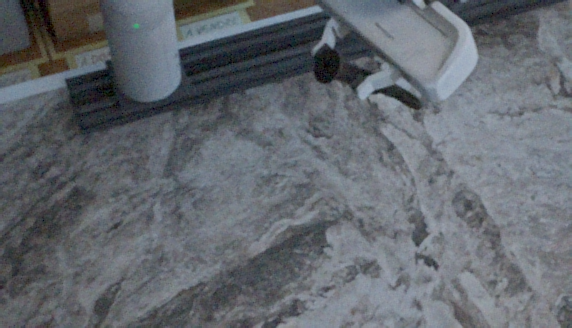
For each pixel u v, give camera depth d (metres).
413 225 1.207
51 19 2.508
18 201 1.218
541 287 1.157
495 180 1.250
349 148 1.277
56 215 1.207
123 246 1.181
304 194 1.232
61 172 1.246
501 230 1.204
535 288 1.156
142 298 1.139
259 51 1.363
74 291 1.143
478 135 1.294
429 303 1.142
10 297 1.137
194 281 1.154
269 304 1.137
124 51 1.193
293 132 1.291
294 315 1.129
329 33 0.965
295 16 1.425
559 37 1.404
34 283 1.149
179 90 1.285
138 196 1.226
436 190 1.239
